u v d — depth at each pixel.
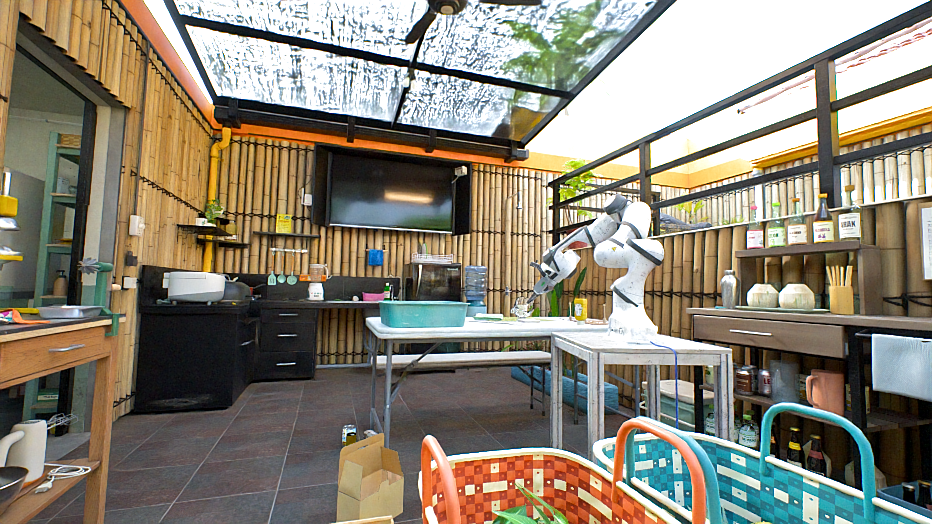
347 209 4.569
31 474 1.273
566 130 5.820
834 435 1.878
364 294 4.573
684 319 2.693
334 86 4.115
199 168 3.976
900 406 1.675
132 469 1.969
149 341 2.796
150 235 2.958
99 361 1.469
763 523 0.644
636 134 6.221
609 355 1.298
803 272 2.049
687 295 2.685
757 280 2.254
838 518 0.611
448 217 4.946
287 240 4.515
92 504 1.438
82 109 3.659
